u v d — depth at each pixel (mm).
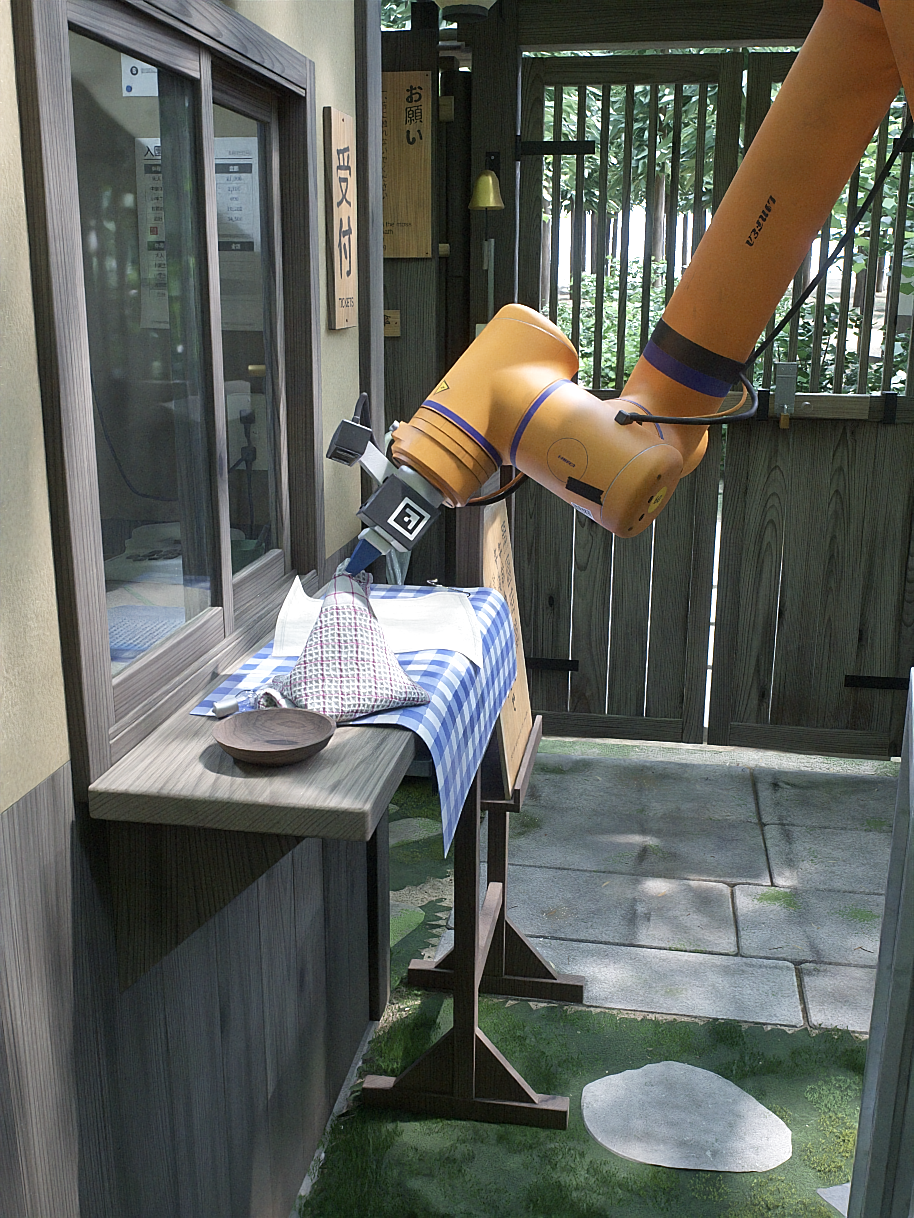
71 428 941
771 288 1148
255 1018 1525
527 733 2041
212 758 1058
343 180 1694
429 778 3169
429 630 1443
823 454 3159
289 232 1542
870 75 1046
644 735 3436
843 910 2594
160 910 1085
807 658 3306
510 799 1820
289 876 1645
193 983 1304
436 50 3001
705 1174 1800
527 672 3445
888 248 8228
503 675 1562
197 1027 1322
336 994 1936
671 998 2267
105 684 1043
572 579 3372
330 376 1725
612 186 39312
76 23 932
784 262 1134
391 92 3029
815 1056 2091
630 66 2990
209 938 1347
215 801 977
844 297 3047
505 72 3039
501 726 1792
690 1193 1768
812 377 3111
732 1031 2154
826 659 3298
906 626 3225
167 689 1161
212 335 1249
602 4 2968
